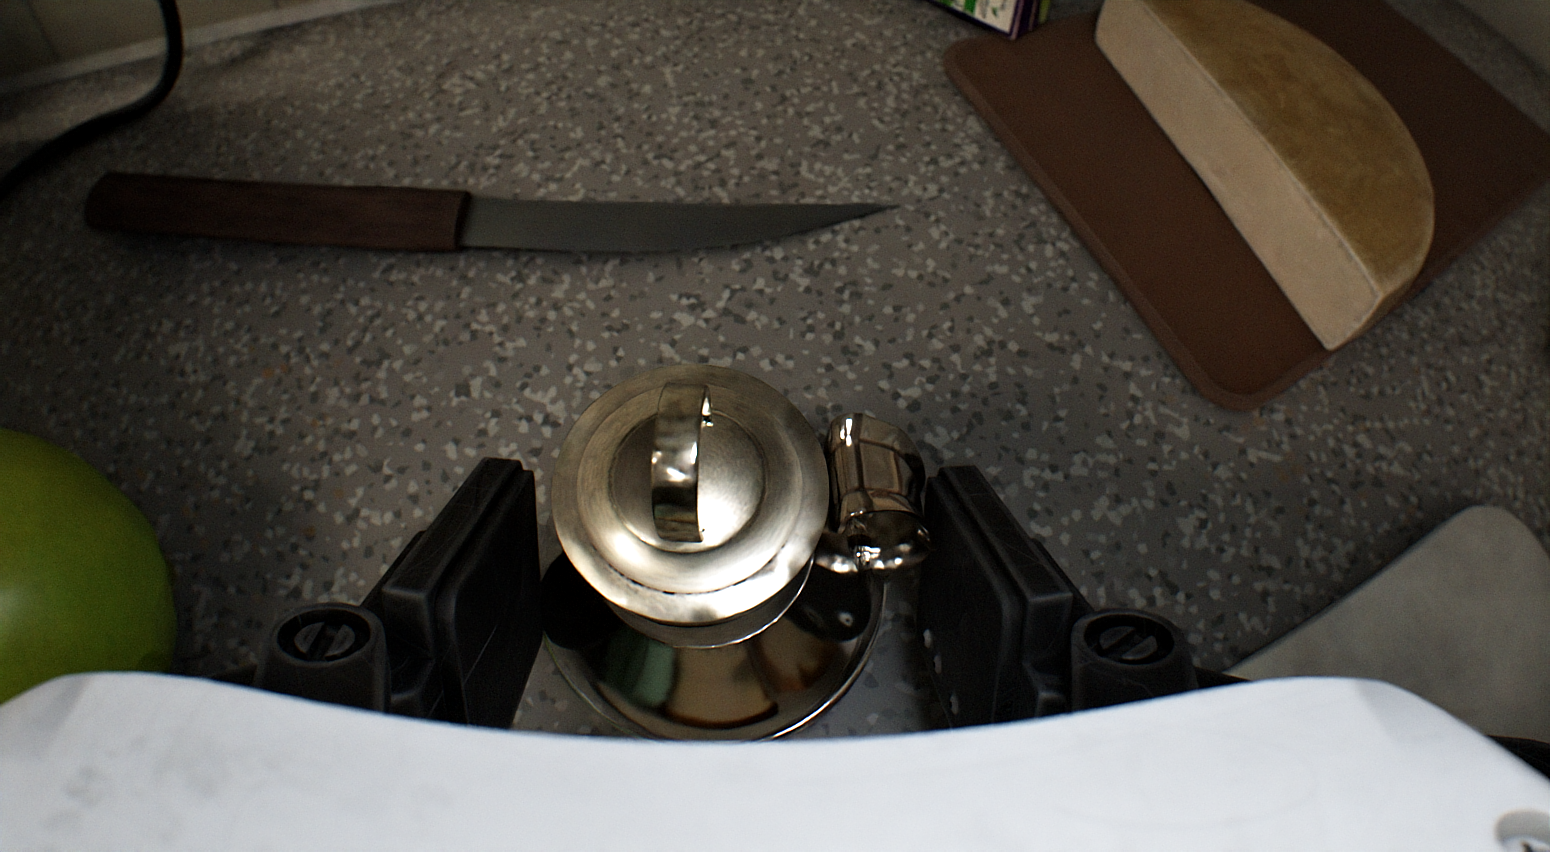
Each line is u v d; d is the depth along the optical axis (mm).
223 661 105
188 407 144
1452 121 264
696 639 83
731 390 96
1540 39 311
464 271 187
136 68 230
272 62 240
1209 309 192
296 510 133
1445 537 134
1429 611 121
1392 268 171
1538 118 277
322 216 178
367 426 151
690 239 198
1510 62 310
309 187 185
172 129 210
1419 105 270
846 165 228
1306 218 188
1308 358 181
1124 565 144
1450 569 128
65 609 72
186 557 118
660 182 217
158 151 202
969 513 93
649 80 250
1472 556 130
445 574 69
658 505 73
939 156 234
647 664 86
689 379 97
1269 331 187
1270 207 200
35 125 202
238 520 128
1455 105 272
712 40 268
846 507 84
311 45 249
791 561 80
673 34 269
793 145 233
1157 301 194
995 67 264
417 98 234
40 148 186
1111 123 247
